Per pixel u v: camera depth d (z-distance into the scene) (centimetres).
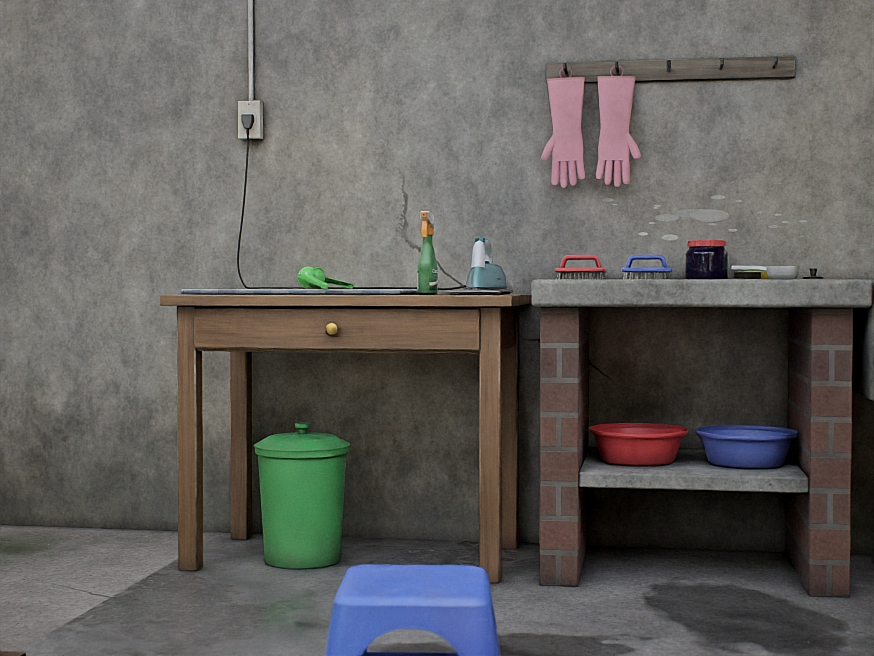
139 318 401.1
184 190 397.1
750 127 367.4
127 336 402.0
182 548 344.7
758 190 367.6
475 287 342.1
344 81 387.2
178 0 395.3
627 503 377.1
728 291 313.5
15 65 405.2
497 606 306.6
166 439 401.0
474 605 205.7
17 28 404.7
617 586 327.1
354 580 218.8
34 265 406.5
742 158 368.1
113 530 402.5
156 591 321.5
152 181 398.8
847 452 313.8
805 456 325.0
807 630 285.3
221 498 398.5
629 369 375.7
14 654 263.9
